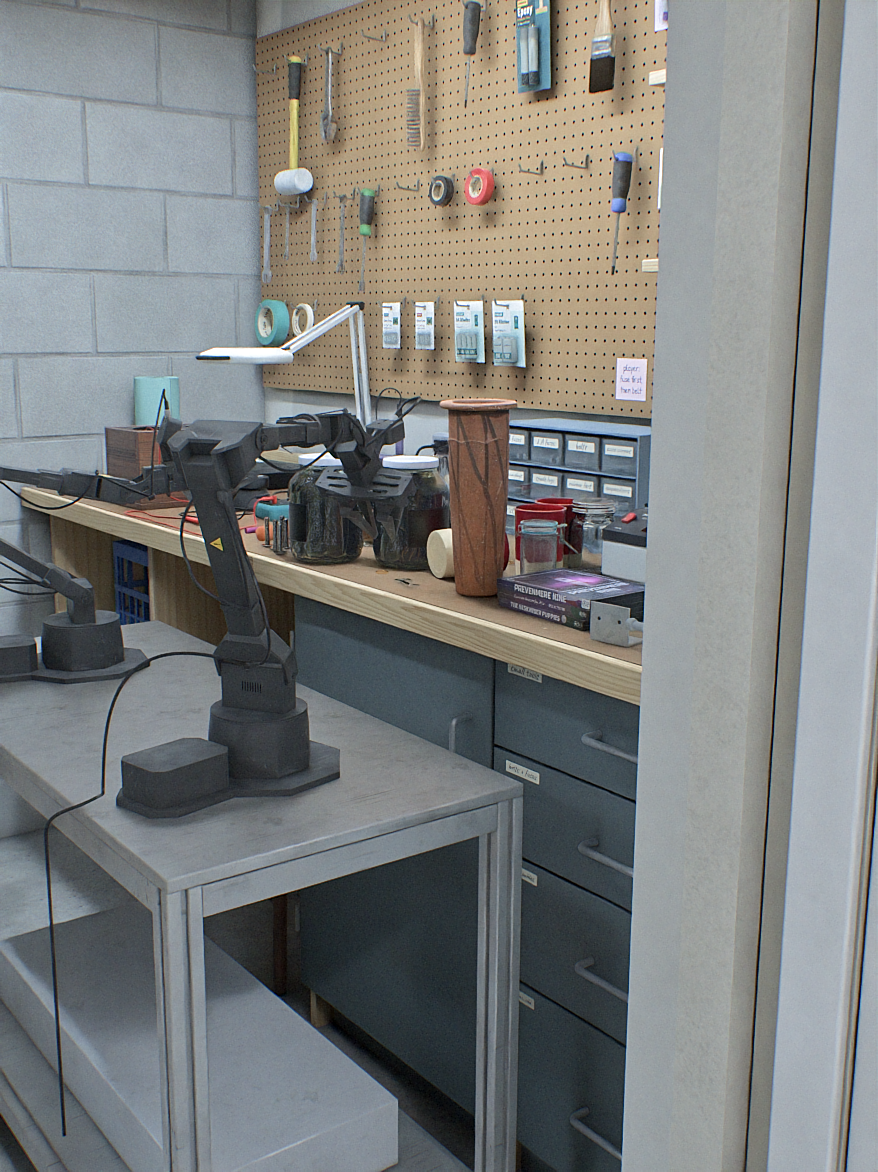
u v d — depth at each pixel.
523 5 2.411
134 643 2.244
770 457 1.003
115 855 1.403
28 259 3.030
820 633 0.993
